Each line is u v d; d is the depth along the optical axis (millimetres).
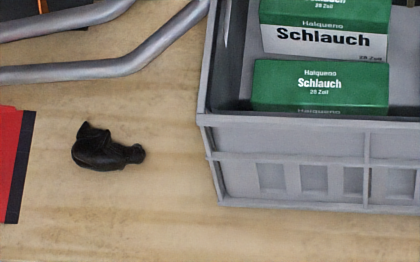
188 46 1053
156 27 1069
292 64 933
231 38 934
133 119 1022
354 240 935
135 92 1036
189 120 1014
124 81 1043
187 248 952
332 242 937
